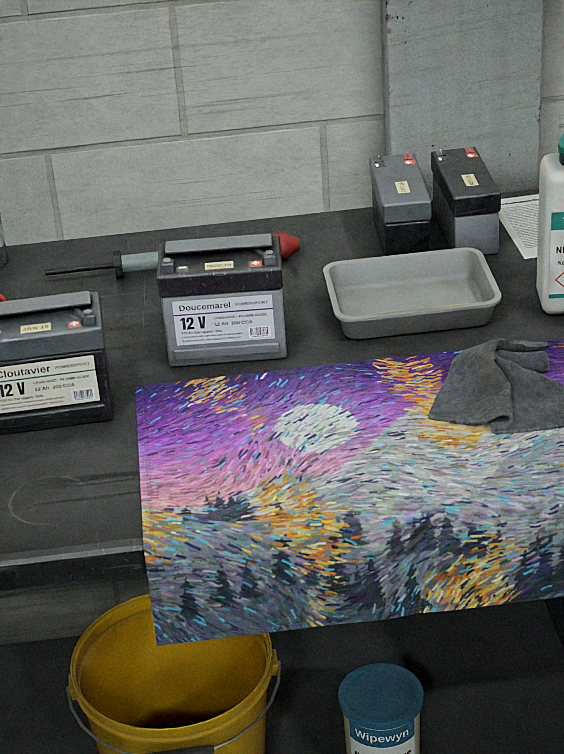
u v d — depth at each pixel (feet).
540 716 7.768
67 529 5.534
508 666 8.074
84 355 5.907
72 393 5.987
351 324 6.391
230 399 6.145
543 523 5.535
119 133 7.414
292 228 7.324
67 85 7.259
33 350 5.857
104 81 7.268
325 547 5.490
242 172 7.590
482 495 5.529
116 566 5.459
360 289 6.780
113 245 7.297
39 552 5.436
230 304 6.224
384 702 7.053
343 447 5.829
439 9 7.082
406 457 5.749
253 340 6.321
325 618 5.671
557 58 7.447
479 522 5.504
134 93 7.315
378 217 7.092
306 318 6.635
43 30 7.107
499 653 8.158
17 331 5.861
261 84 7.358
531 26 7.172
